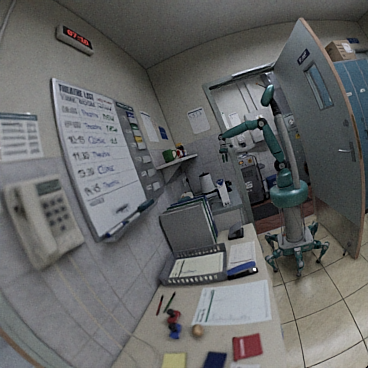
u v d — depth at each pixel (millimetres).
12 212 257
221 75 1656
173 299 607
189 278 669
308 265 993
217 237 1052
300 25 585
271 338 247
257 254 696
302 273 958
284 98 2460
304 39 652
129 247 677
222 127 1754
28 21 331
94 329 328
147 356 313
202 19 1185
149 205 829
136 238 745
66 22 596
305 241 1027
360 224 620
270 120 2851
